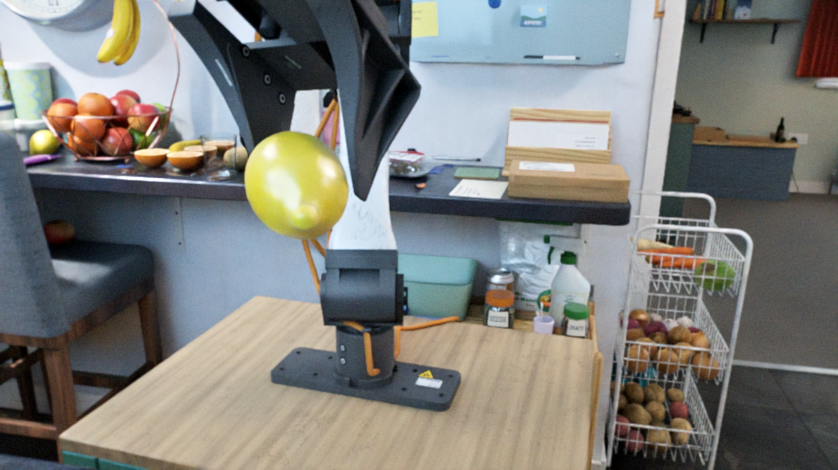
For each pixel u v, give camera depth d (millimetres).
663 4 2143
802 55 5054
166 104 1705
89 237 1881
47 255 1355
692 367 1712
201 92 1674
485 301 1523
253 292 1822
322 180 346
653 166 2289
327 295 609
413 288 1484
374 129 378
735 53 5218
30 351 2057
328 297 610
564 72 1476
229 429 605
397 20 633
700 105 5386
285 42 379
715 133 5113
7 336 1447
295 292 1794
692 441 2004
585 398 666
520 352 762
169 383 683
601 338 1649
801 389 2316
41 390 2078
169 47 1655
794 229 4323
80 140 1501
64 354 1443
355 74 339
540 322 1399
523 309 1568
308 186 341
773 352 2591
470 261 1633
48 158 1536
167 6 1624
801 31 5077
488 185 1358
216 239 1795
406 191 1298
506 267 1556
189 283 1857
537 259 1530
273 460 561
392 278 611
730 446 1982
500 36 1474
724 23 5170
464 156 1582
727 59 5243
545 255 1525
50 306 1380
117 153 1523
